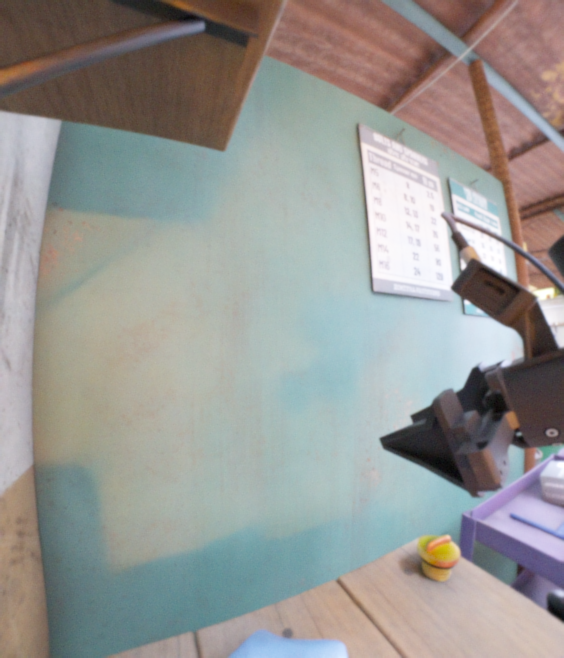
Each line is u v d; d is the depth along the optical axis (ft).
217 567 1.264
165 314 1.267
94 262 1.157
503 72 3.394
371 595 0.885
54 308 1.082
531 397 0.432
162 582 1.155
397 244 1.897
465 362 2.196
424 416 0.777
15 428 0.879
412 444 0.604
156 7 0.359
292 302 1.543
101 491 1.098
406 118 4.459
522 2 2.595
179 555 1.199
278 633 0.754
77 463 1.071
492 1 2.592
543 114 4.127
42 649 0.891
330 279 1.663
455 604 0.798
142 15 0.377
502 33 2.876
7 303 0.834
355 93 3.951
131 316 1.207
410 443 0.609
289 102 1.655
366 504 1.663
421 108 4.211
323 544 1.517
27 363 0.992
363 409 1.696
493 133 2.902
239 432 1.367
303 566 1.454
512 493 1.924
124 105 0.564
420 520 1.866
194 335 1.314
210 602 1.232
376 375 1.759
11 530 0.782
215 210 1.400
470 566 0.959
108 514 1.099
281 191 1.571
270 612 0.837
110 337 1.166
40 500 0.998
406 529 1.802
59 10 0.358
